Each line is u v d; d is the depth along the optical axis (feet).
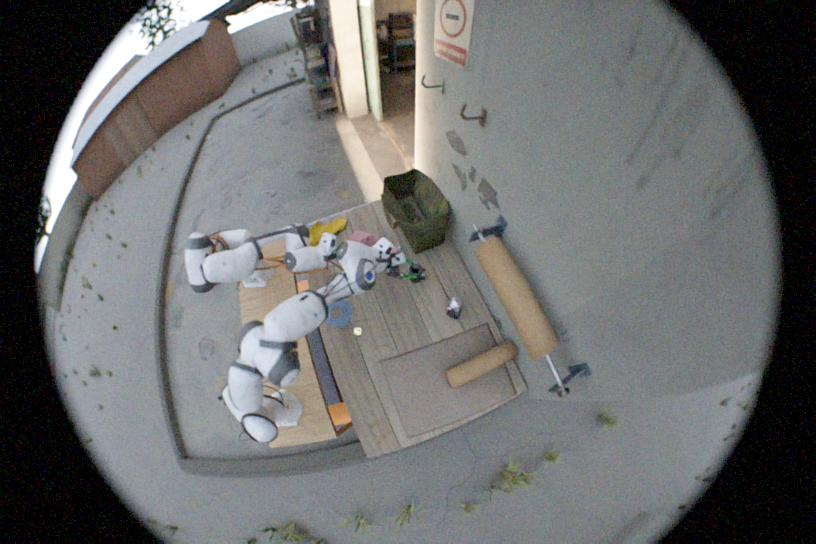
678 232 0.706
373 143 9.320
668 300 0.847
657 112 0.553
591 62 0.743
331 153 9.093
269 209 7.799
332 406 4.659
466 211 3.181
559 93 1.105
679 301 0.762
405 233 4.037
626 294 1.192
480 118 1.972
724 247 0.408
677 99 0.391
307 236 2.824
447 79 2.180
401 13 9.757
